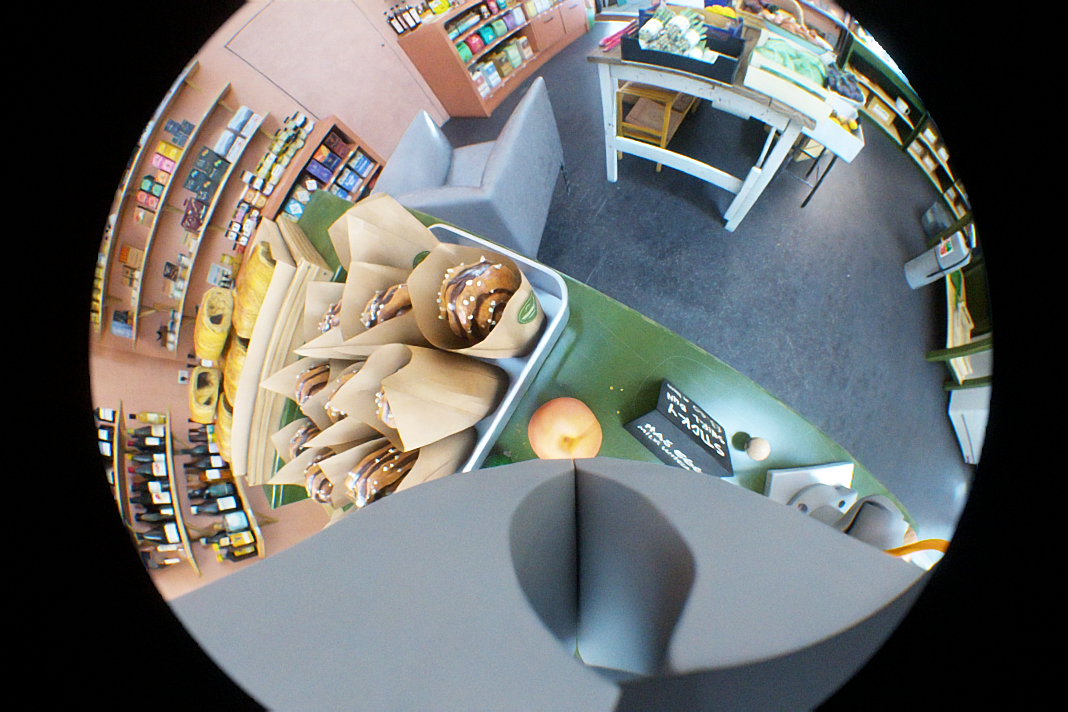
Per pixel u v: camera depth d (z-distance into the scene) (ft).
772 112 1.385
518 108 2.161
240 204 2.934
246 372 0.647
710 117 3.758
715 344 3.348
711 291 3.460
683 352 0.859
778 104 1.218
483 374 0.791
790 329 2.977
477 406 0.779
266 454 0.800
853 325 2.534
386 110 4.577
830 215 2.789
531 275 0.919
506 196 2.222
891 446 1.856
